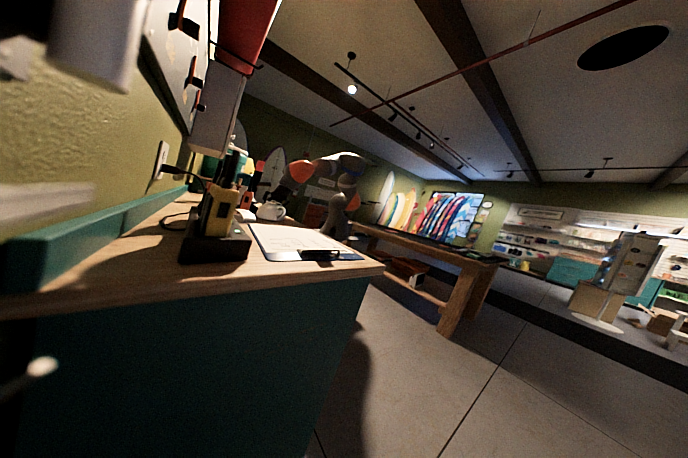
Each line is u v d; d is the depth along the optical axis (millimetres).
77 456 201
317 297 340
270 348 311
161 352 219
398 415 758
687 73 1508
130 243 269
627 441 842
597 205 4061
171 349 224
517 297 2612
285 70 2209
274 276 263
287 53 2142
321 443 623
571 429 846
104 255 222
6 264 135
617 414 978
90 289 163
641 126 2188
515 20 1381
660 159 2776
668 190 3472
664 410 1071
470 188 6079
